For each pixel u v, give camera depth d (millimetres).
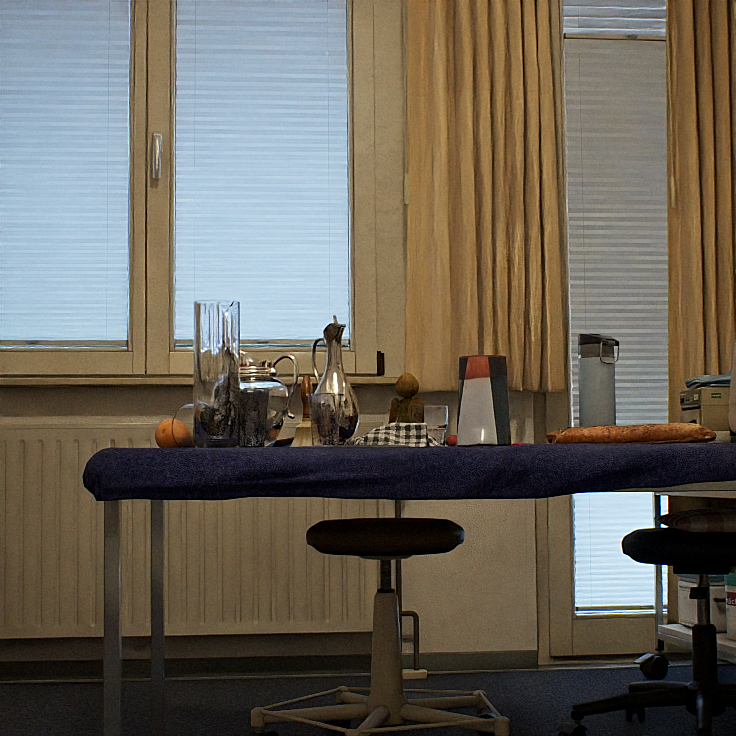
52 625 3762
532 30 3987
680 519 2765
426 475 2374
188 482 2353
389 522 2777
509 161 4017
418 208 3973
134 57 4125
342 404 2873
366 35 4193
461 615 4005
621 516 4174
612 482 2389
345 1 4210
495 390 2521
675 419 4008
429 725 2665
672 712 3307
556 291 3955
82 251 4072
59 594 3774
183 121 4129
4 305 4036
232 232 4115
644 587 4166
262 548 3834
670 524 2860
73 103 4105
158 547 2999
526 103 3991
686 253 3997
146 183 4109
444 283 3884
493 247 3999
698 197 3982
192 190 4123
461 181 3943
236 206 4132
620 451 2405
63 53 4108
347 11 4206
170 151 4112
